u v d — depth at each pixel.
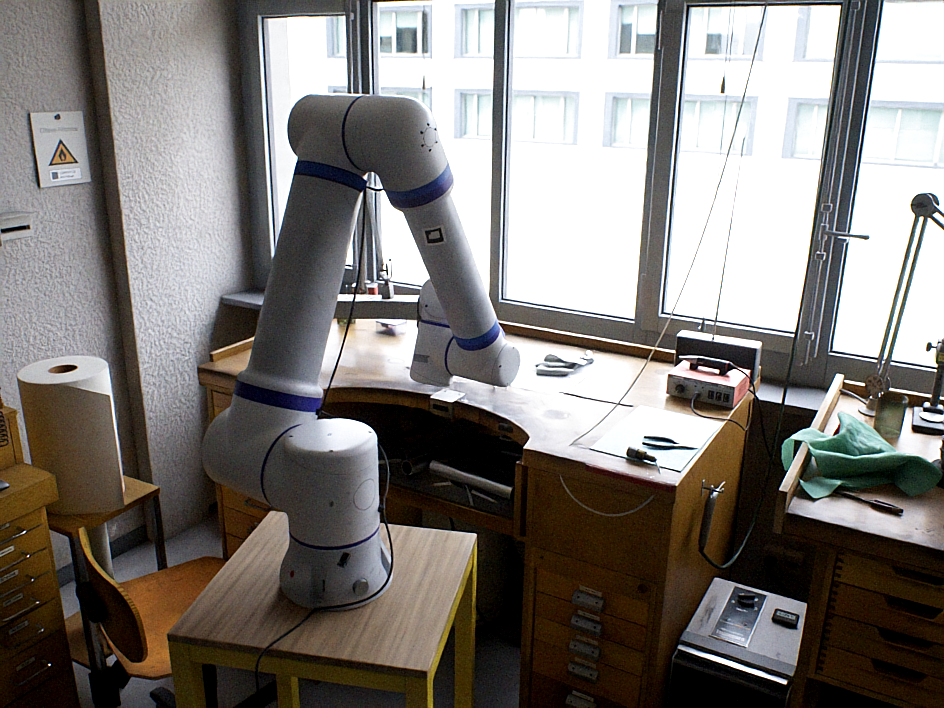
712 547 2.277
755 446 2.726
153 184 3.024
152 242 3.065
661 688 2.026
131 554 3.275
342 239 1.517
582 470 1.872
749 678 1.940
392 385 2.310
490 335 1.750
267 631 1.371
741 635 2.056
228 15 3.286
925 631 1.605
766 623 2.110
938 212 1.934
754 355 2.319
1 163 2.606
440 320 1.874
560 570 1.997
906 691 1.655
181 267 3.202
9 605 2.010
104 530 2.404
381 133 1.412
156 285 3.114
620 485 1.834
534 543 2.020
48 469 2.224
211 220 3.396
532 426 2.054
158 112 2.988
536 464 1.930
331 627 1.384
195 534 3.427
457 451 2.396
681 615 2.078
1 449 2.011
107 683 1.947
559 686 2.102
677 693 2.052
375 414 2.572
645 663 1.945
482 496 2.203
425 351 1.886
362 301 2.534
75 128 2.796
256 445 1.463
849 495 1.723
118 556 3.260
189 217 3.295
